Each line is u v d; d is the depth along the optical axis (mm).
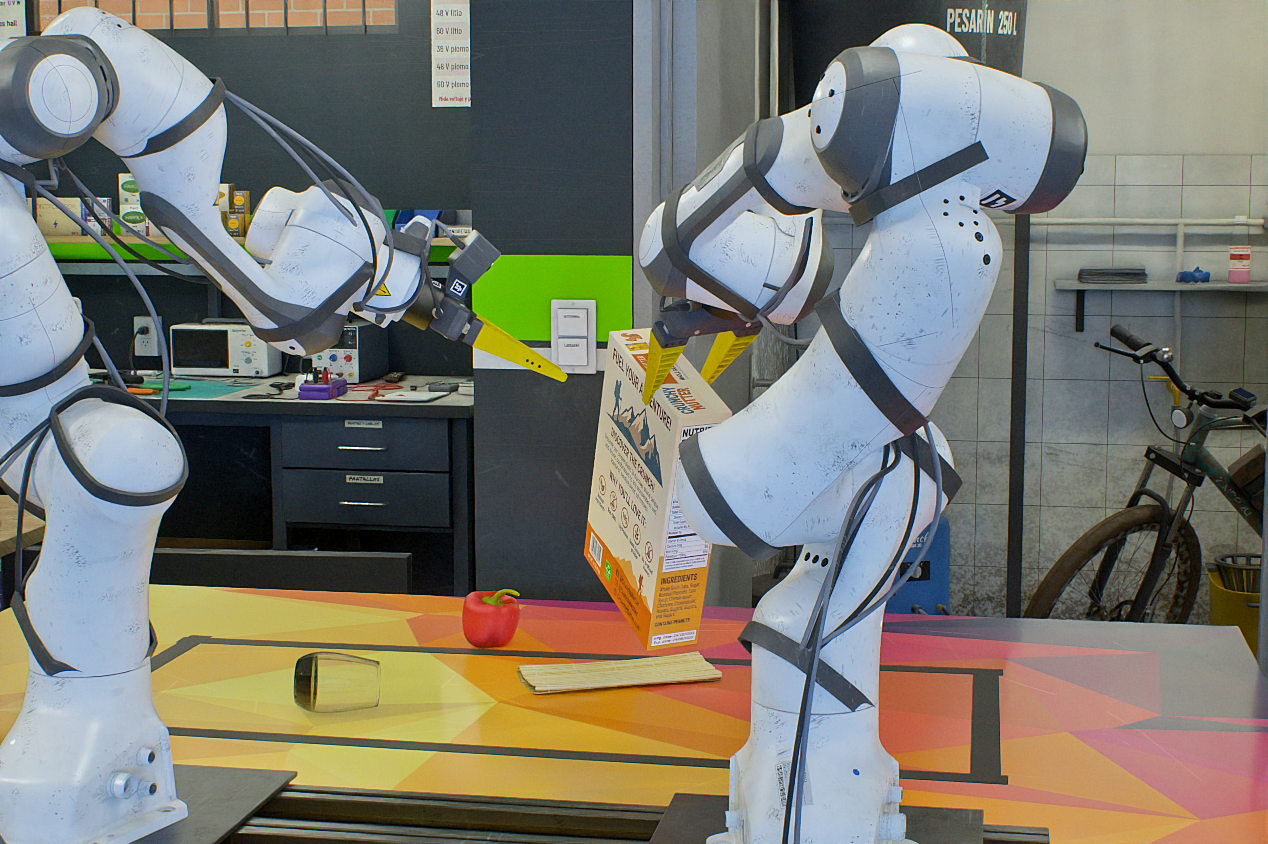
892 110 1471
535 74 3070
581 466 3134
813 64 5576
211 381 5647
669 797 2035
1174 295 6040
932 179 1483
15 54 1658
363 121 5753
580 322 3091
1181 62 5957
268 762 2156
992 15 5448
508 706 2381
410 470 5136
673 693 2439
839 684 1658
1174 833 1920
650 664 2545
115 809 1777
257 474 5955
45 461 1746
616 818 1852
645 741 2234
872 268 1508
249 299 1946
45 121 1662
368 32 5773
